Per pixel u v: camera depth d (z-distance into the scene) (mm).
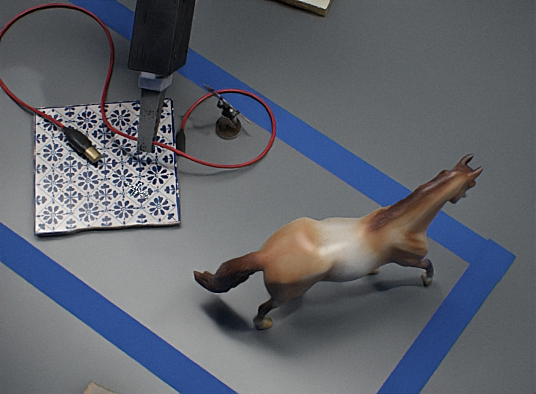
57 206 949
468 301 921
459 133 993
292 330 909
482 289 926
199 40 1036
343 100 1008
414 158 982
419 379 891
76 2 1054
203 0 1056
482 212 958
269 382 890
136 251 940
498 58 1029
